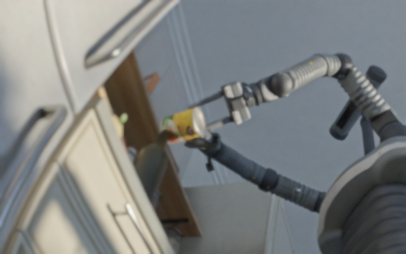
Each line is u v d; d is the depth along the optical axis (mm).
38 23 369
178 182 1832
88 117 648
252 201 2258
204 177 2843
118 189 750
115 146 730
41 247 481
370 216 1335
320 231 1554
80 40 489
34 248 463
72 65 475
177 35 2330
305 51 2530
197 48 2473
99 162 684
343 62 1433
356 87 1449
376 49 2534
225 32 2420
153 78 1739
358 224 1388
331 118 2843
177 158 2406
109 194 714
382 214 1291
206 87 2653
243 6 2321
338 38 2482
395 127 1460
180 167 2443
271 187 1695
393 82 2682
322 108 2792
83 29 493
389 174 1351
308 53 2539
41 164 409
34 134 392
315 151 3011
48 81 417
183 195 1882
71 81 476
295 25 2418
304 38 2475
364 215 1370
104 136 705
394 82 2683
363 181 1392
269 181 1682
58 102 446
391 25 2435
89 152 650
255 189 2329
